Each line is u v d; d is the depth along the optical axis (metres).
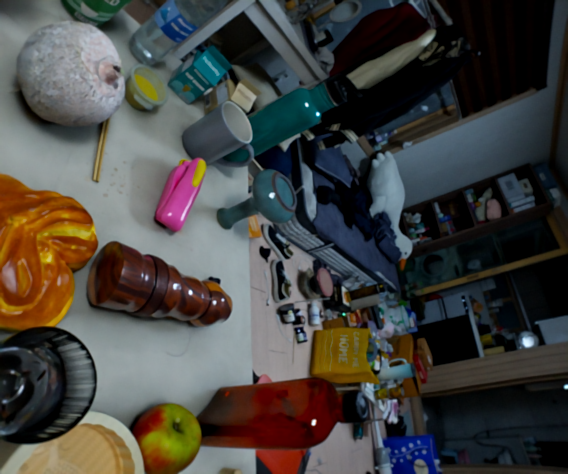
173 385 0.398
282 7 1.413
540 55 2.247
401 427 2.832
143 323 0.395
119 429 0.279
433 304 4.882
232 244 0.598
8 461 0.209
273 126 0.589
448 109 2.973
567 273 4.407
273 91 2.081
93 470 0.274
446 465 3.141
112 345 0.351
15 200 0.274
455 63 1.356
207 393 0.437
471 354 3.694
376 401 2.048
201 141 0.552
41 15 0.400
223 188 0.631
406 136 3.192
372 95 1.461
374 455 2.380
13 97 0.338
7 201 0.265
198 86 0.587
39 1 0.404
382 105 1.433
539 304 4.484
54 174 0.357
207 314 0.422
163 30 0.496
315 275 2.232
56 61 0.295
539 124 2.967
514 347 4.476
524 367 3.025
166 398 0.382
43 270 0.271
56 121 0.341
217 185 0.618
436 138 3.136
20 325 0.250
